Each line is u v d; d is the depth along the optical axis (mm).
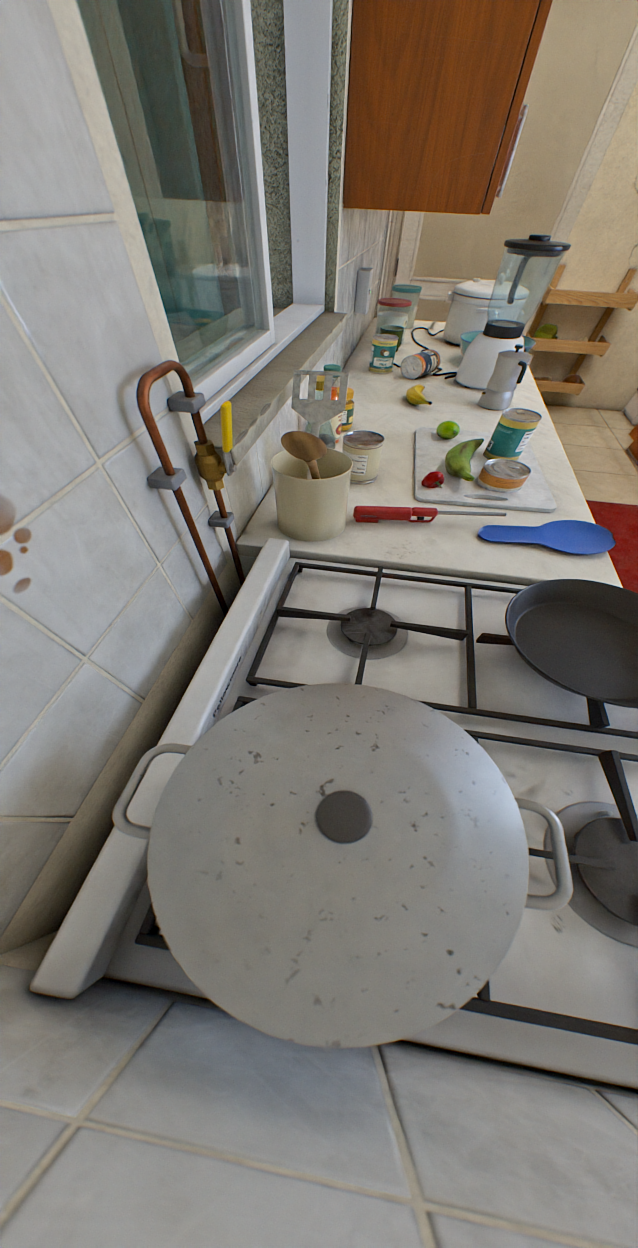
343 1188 166
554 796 403
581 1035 289
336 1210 155
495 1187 178
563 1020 280
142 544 390
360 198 825
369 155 771
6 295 213
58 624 303
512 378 1001
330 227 853
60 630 306
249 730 301
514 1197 175
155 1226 138
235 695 471
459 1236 153
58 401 259
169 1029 257
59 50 211
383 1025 201
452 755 292
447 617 567
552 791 407
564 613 525
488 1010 282
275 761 278
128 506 355
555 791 407
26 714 291
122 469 335
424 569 632
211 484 471
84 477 297
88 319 268
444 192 799
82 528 305
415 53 663
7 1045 216
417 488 763
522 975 310
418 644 532
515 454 828
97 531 323
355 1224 151
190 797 268
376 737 293
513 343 1071
